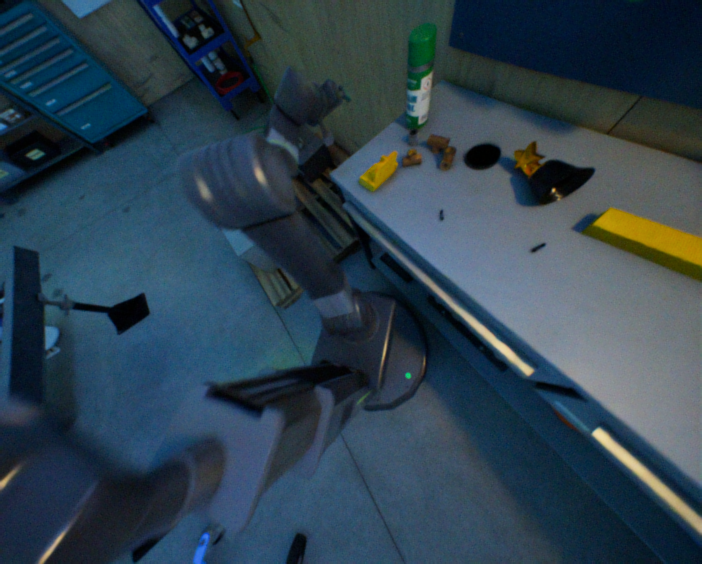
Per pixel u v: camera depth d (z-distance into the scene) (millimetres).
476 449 1090
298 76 491
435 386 1206
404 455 1135
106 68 2702
